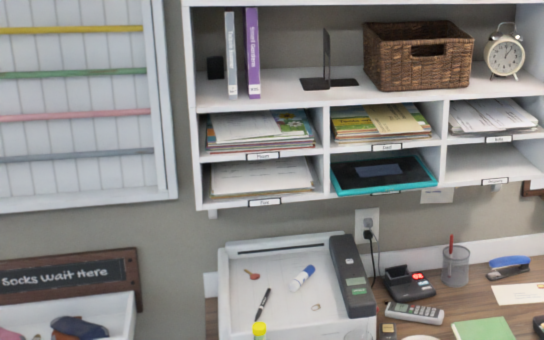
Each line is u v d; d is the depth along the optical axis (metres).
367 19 1.843
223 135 1.581
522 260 2.151
